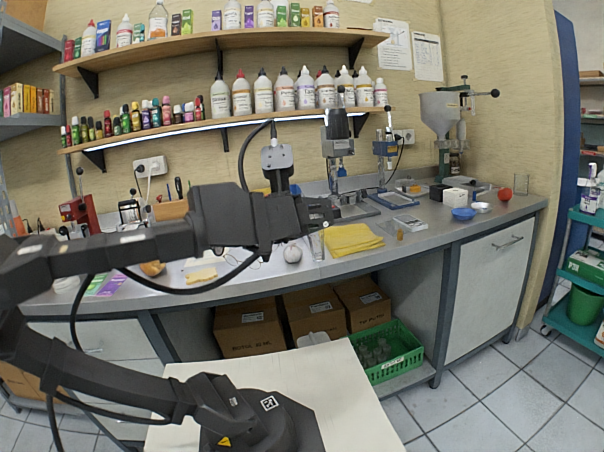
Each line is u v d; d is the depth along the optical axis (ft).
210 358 2.909
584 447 1.533
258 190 3.809
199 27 3.043
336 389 1.310
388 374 3.019
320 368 1.480
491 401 2.797
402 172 4.753
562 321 3.522
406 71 4.460
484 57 3.837
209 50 3.139
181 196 3.172
